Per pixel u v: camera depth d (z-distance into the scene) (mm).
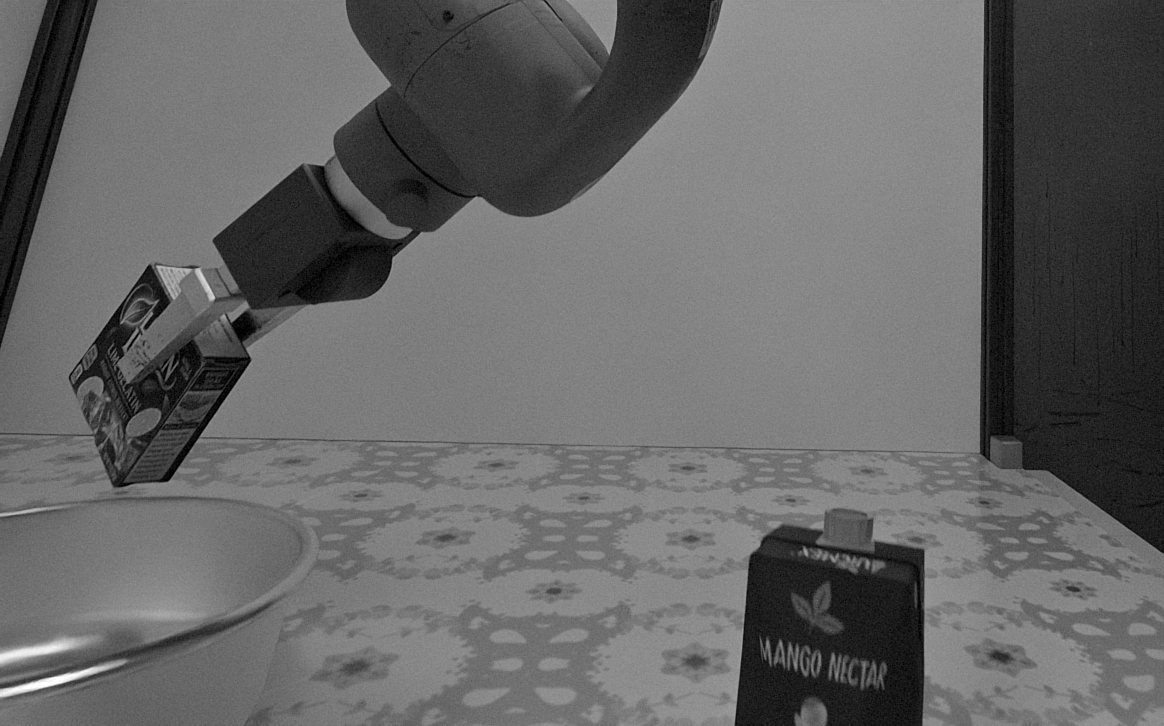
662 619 532
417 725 413
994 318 970
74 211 875
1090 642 535
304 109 933
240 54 936
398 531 645
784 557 234
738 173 992
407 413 880
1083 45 1315
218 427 851
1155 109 1312
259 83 932
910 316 984
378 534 637
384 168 420
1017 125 1264
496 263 927
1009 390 953
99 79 908
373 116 430
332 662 463
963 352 984
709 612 545
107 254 871
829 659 221
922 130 1039
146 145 900
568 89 360
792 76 1029
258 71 935
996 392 951
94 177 885
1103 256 1241
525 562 603
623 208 962
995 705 459
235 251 419
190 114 914
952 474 874
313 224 418
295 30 951
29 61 876
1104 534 728
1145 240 1259
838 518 249
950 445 958
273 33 947
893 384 963
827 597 226
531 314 921
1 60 841
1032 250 1223
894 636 221
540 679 458
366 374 882
